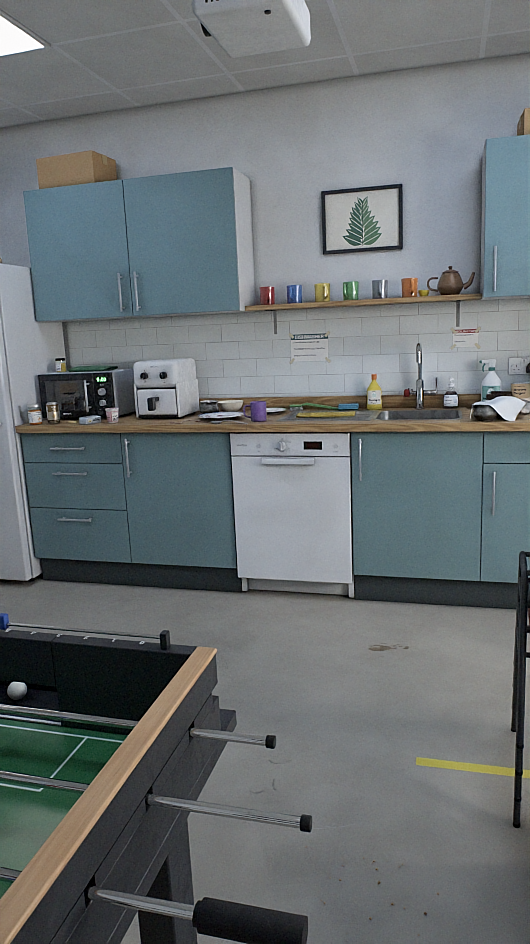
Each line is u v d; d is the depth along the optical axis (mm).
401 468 3117
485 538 3083
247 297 3566
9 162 3928
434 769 2046
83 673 1095
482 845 1735
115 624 3195
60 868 625
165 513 3486
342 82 3371
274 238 3621
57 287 3665
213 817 1883
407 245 3452
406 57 3134
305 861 1710
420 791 1951
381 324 3560
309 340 3677
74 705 1114
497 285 3087
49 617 3308
